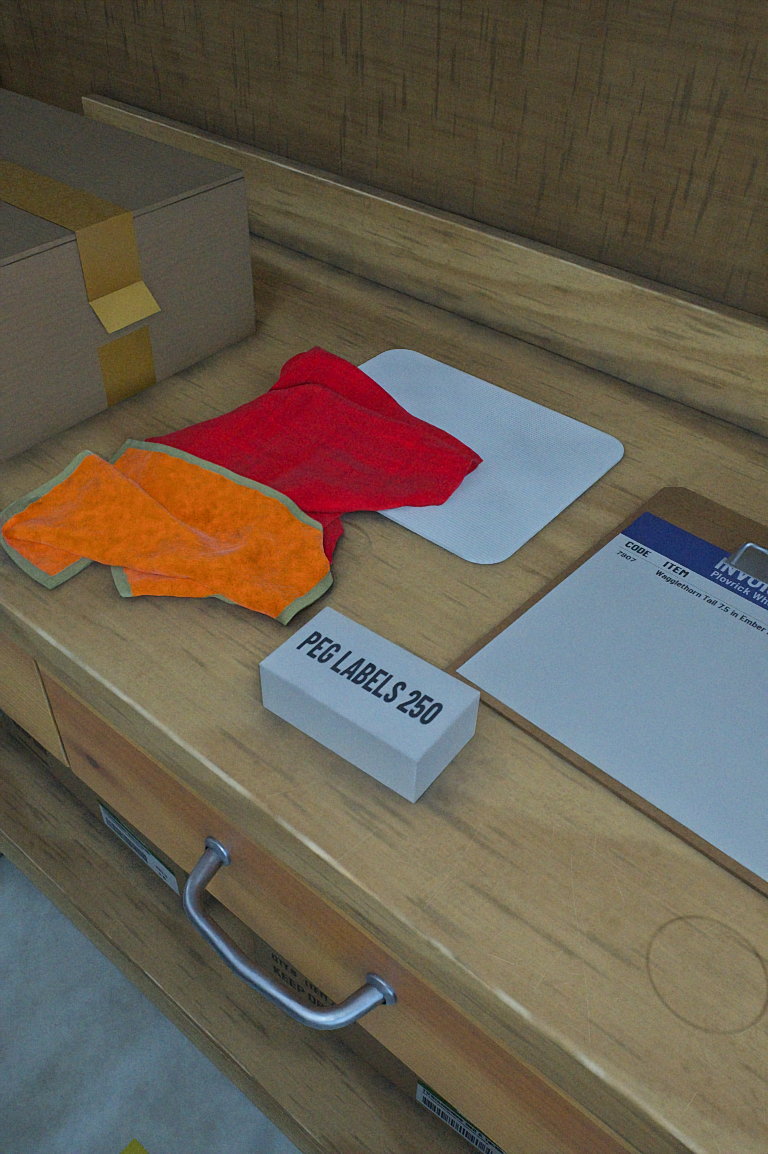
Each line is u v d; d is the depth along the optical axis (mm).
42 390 668
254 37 862
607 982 403
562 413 732
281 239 943
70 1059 1208
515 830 456
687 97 646
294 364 706
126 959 1101
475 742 495
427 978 437
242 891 584
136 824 659
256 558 574
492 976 403
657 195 694
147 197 682
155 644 541
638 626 556
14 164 719
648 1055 381
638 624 558
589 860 445
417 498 628
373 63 794
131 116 995
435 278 841
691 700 515
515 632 550
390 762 458
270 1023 1032
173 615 559
